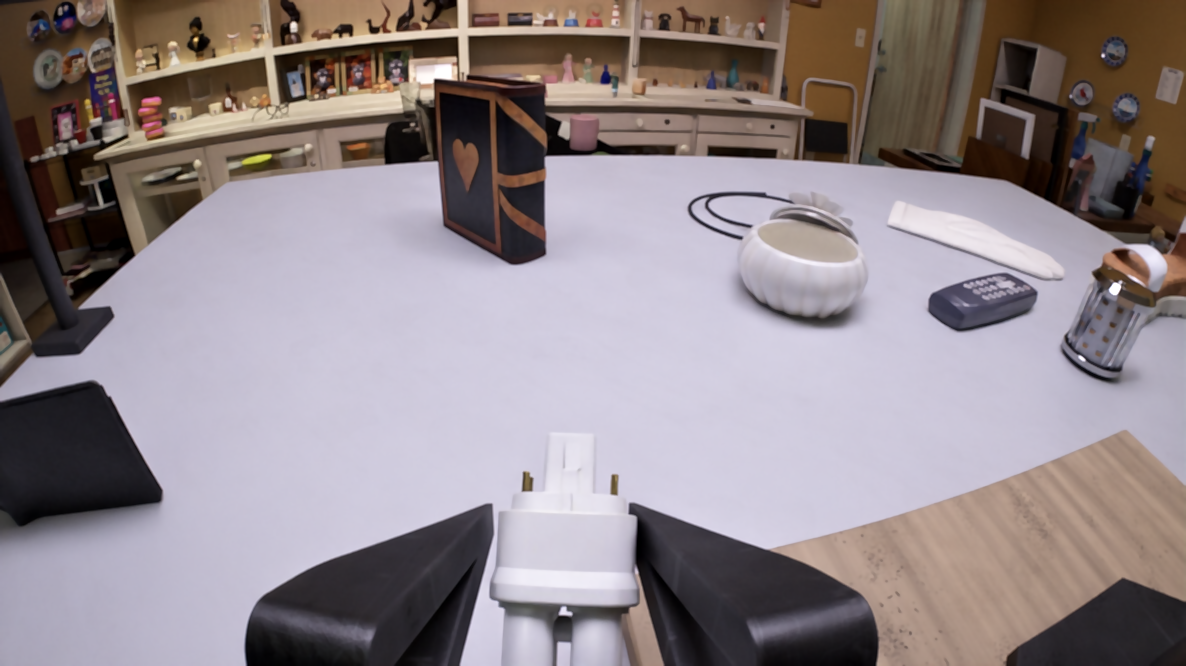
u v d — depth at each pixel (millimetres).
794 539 221
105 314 352
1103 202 1143
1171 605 131
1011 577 172
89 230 2398
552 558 112
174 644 156
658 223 549
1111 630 131
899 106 3695
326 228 528
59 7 1729
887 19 3629
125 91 1931
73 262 2221
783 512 235
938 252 527
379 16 2250
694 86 2578
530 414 294
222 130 1939
